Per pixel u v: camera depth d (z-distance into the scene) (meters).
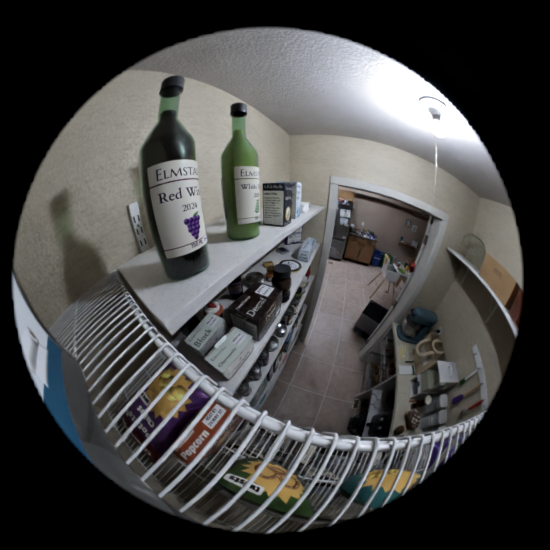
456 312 0.472
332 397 1.281
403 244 3.296
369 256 3.678
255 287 0.492
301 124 0.531
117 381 0.207
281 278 0.509
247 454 0.221
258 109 0.376
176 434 0.152
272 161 0.682
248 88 0.201
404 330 0.903
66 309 0.089
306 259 0.856
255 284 0.507
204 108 0.211
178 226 0.133
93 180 0.094
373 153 0.555
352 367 1.576
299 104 0.314
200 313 0.548
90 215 0.124
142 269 0.201
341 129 0.489
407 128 0.179
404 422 0.338
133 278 0.178
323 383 1.459
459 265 0.484
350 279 3.326
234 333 0.380
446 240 0.515
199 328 0.388
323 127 0.522
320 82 0.134
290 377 1.574
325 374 1.560
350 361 1.659
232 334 0.377
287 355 1.429
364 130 0.404
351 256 3.985
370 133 0.410
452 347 0.402
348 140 0.584
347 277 3.401
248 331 0.427
